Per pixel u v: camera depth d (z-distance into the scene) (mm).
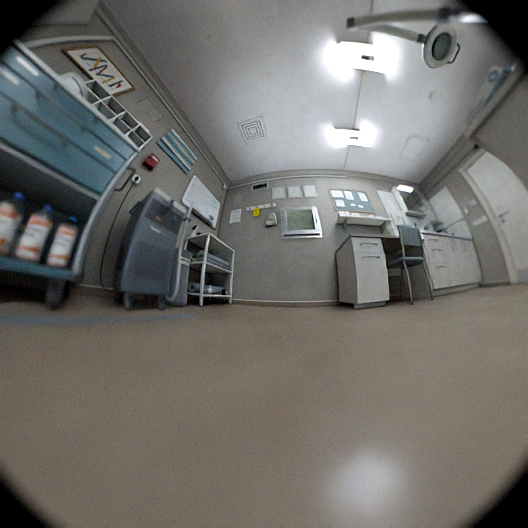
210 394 115
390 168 1116
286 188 1948
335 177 1727
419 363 76
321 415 74
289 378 168
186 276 1047
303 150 1446
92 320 161
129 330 227
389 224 1286
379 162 1129
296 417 79
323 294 1461
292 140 1288
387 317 437
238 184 2294
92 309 224
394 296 1100
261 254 1809
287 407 98
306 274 1577
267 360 245
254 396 123
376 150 950
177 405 77
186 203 1323
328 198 1690
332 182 1724
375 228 1368
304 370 190
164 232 648
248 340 381
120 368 87
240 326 564
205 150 1407
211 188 1816
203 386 129
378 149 915
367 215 1440
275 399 116
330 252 1537
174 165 986
